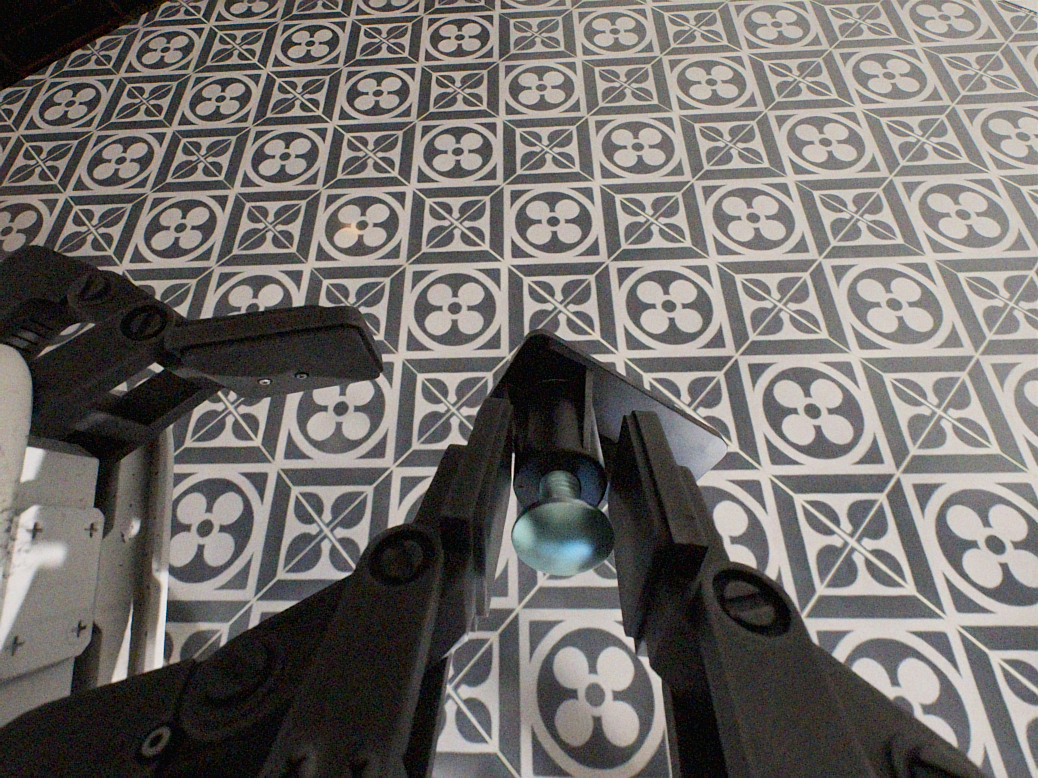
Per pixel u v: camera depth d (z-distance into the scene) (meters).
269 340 0.084
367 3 0.450
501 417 0.085
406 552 0.057
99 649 0.085
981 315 0.287
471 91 0.392
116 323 0.083
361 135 0.378
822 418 0.266
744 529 0.245
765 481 0.254
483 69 0.402
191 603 0.245
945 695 0.213
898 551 0.237
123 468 0.099
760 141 0.353
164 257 0.338
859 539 0.240
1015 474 0.249
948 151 0.339
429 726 0.055
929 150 0.341
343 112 0.390
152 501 0.105
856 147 0.345
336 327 0.088
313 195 0.355
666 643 0.057
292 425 0.282
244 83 0.412
